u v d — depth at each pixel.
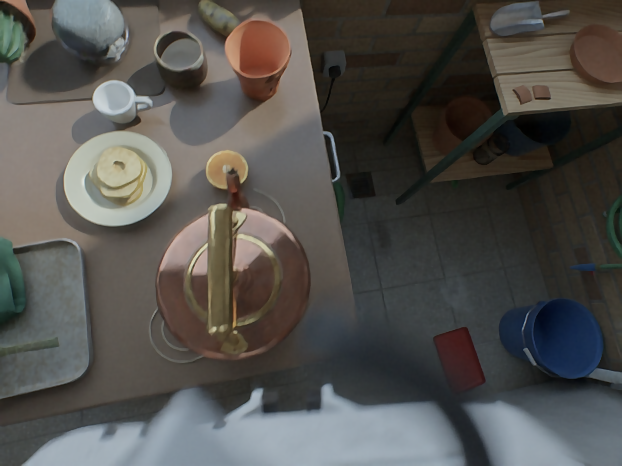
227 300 0.321
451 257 1.610
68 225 0.585
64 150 0.612
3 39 0.558
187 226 0.477
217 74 0.686
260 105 0.684
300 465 0.103
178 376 0.557
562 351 1.465
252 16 0.727
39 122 0.617
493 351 1.538
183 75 0.623
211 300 0.318
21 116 0.615
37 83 0.629
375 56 1.085
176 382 0.555
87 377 0.539
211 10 0.676
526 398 1.369
